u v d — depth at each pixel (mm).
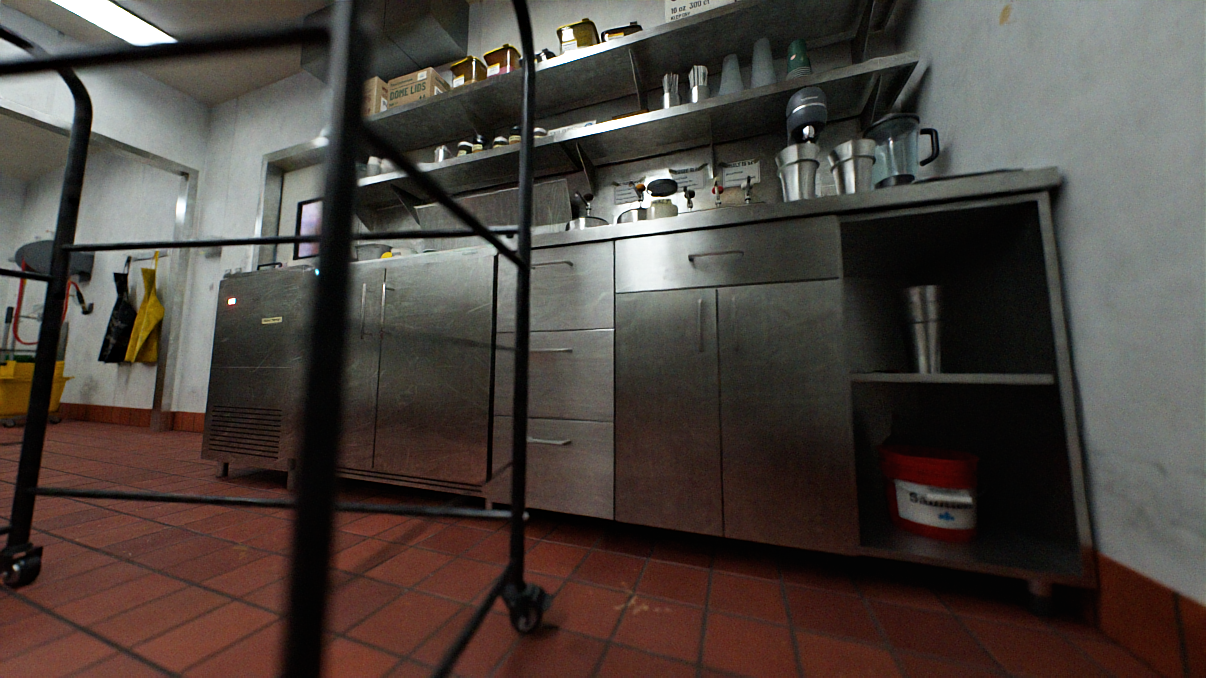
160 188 3433
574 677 607
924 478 893
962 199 912
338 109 304
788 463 888
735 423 936
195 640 686
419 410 1270
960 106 1107
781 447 896
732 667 629
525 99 815
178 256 3045
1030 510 844
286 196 2955
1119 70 655
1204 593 559
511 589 709
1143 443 636
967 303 1048
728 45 1626
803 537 863
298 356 1506
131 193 3616
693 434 968
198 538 1095
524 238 783
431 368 1269
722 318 971
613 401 1050
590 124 1715
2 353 3083
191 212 3118
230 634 702
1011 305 881
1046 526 801
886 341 1400
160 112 2967
